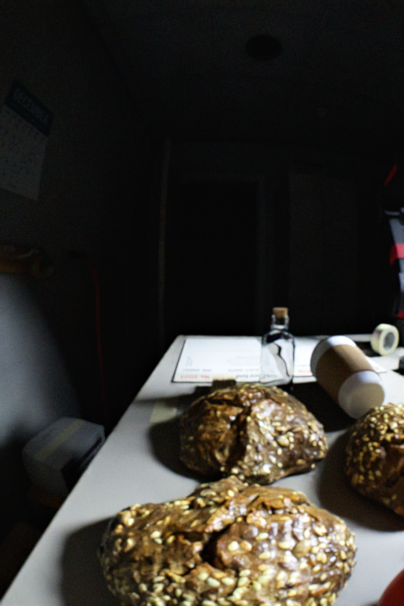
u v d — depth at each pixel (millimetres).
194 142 2264
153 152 2275
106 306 1499
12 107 507
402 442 109
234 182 2334
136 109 1682
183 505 87
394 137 1747
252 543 58
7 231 646
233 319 4333
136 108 1668
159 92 1497
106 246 1471
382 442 116
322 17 684
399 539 61
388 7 399
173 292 2045
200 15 781
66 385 1010
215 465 138
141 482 128
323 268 1869
